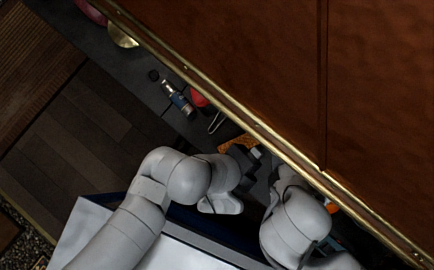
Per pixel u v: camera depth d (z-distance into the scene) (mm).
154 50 374
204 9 251
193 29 272
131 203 530
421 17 169
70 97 2100
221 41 261
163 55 373
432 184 226
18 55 2150
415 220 255
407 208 252
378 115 218
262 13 223
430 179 225
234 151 750
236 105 291
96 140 2058
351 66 208
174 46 299
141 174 562
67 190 2035
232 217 1952
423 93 192
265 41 236
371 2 179
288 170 676
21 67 2139
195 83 367
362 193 271
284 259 526
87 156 2050
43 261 1987
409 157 224
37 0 1201
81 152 2056
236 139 1083
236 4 231
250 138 1080
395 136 220
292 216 523
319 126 249
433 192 229
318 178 337
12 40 2164
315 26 206
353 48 200
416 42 178
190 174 549
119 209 531
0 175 2074
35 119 2096
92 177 2034
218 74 287
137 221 515
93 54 1164
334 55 211
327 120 246
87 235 1145
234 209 703
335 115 239
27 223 2034
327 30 203
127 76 1146
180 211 1827
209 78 294
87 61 2119
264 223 560
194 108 1090
